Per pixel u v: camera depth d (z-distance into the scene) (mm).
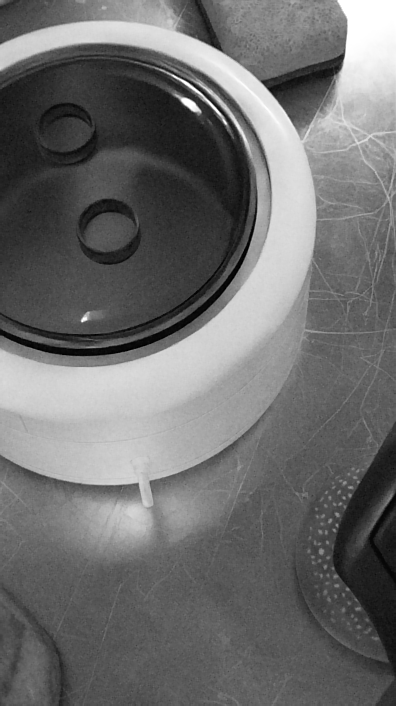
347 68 787
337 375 720
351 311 733
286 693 662
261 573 684
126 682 666
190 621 676
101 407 590
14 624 645
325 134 772
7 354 593
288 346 657
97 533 694
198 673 667
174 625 676
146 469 648
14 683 634
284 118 636
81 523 696
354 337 728
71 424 599
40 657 643
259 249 613
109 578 685
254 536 691
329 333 729
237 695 662
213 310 603
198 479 703
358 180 761
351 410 713
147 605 680
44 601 682
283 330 623
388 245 746
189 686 665
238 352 597
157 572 686
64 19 805
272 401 698
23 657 640
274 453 706
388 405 713
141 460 648
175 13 804
